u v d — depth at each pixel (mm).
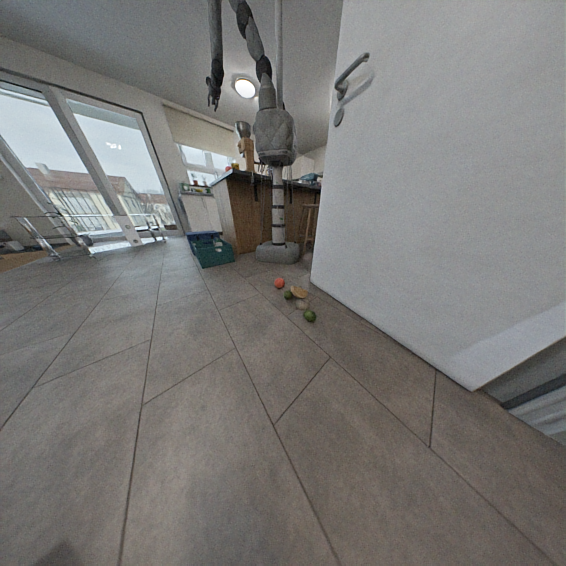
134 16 1257
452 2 293
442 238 395
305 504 256
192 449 316
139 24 1313
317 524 239
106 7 1199
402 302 527
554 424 322
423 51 345
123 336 599
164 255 1693
